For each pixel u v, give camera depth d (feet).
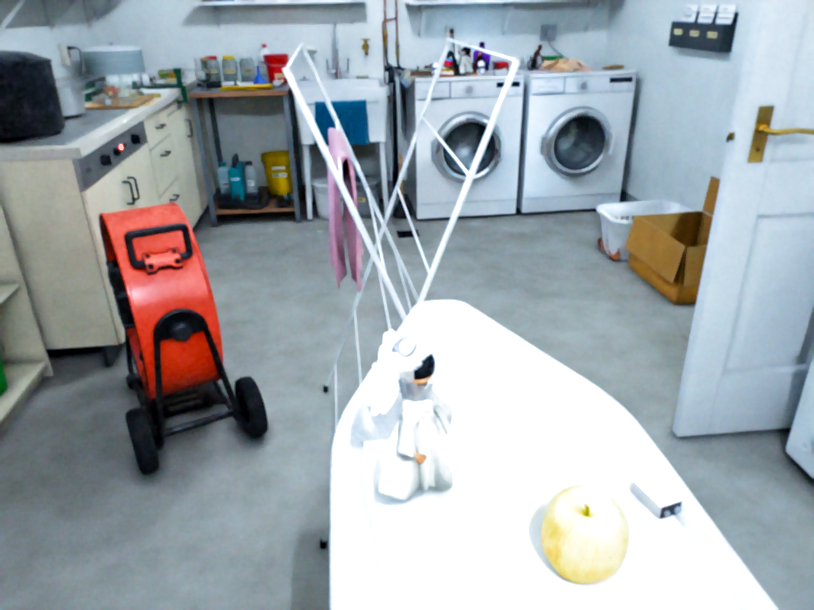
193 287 6.404
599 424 2.537
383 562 1.934
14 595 5.338
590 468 2.303
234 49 14.378
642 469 2.294
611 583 1.854
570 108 13.529
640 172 13.922
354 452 2.411
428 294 10.619
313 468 6.689
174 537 5.870
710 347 6.553
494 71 13.071
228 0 13.481
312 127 4.132
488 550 1.971
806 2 5.188
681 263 9.804
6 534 5.948
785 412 7.027
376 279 11.242
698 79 11.497
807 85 5.491
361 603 1.810
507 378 2.862
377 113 13.439
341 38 14.535
